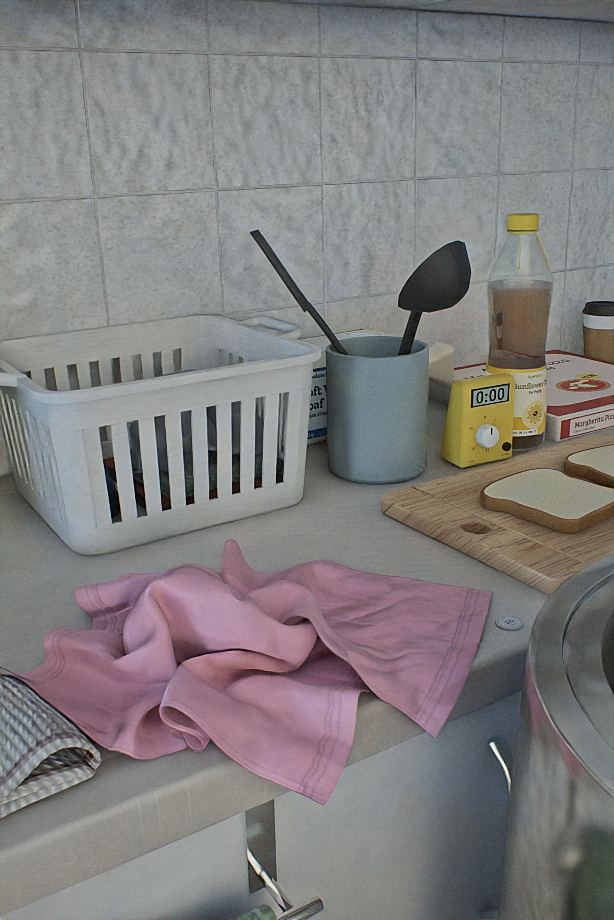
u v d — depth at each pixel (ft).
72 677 2.063
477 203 4.214
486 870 2.438
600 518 2.689
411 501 2.900
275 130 3.577
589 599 1.903
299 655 2.025
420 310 2.806
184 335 3.514
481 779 2.317
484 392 3.249
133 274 3.430
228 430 2.778
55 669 2.096
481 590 2.415
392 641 2.160
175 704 1.759
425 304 2.748
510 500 2.771
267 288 3.750
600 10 3.945
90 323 3.393
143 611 1.960
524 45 4.111
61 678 2.060
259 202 3.625
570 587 1.939
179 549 2.728
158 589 1.991
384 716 1.966
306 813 2.013
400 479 3.187
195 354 3.549
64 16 3.055
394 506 2.879
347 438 3.163
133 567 2.620
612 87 4.465
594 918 1.398
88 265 3.330
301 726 1.869
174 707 1.752
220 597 1.972
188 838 1.852
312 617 2.021
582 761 1.401
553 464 3.189
